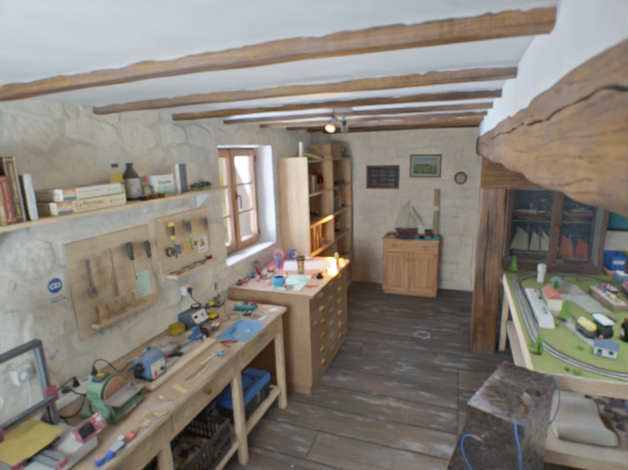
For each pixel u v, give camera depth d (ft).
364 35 2.797
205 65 3.318
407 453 7.996
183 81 4.592
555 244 14.125
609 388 5.941
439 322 14.040
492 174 10.554
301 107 6.969
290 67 4.053
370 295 16.893
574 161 1.734
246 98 5.314
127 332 7.220
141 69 3.539
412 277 16.389
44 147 5.582
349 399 9.848
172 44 3.045
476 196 16.106
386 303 15.959
